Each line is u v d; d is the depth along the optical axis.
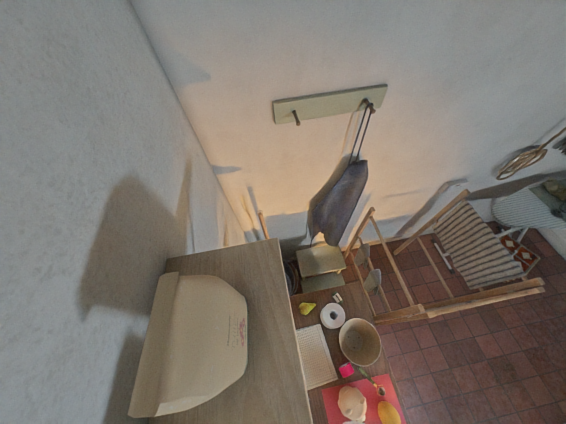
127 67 0.399
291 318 0.345
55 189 0.222
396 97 0.788
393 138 0.967
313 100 0.713
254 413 0.286
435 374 1.665
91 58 0.310
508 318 1.842
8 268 0.172
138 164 0.377
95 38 0.326
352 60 0.649
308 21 0.547
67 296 0.214
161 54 0.547
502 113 0.964
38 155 0.211
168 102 0.564
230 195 1.092
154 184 0.418
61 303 0.207
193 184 0.638
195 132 0.753
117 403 0.248
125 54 0.401
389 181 1.267
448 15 0.596
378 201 1.455
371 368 0.972
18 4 0.219
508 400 1.568
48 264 0.202
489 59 0.731
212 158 0.866
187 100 0.656
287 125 0.801
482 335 1.787
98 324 0.242
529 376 1.634
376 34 0.602
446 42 0.656
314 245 1.942
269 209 1.277
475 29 0.640
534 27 0.668
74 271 0.226
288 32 0.559
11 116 0.194
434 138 1.020
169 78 0.596
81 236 0.242
